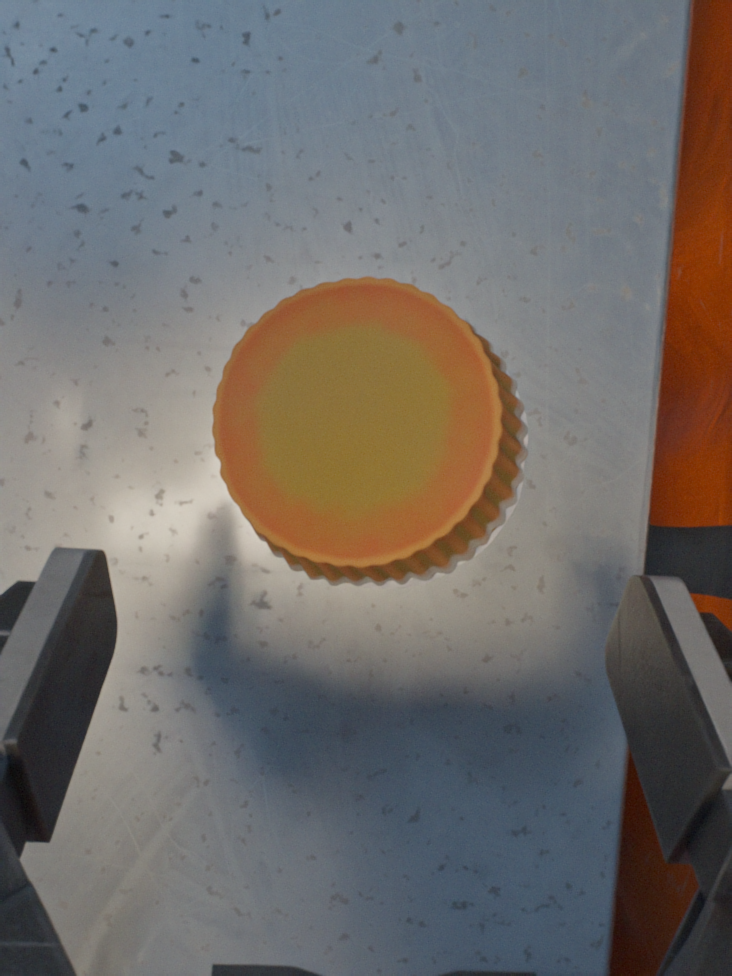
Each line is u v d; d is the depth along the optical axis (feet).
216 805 0.659
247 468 0.486
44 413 0.640
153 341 0.641
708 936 0.236
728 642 0.382
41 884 0.656
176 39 0.632
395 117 0.642
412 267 0.647
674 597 0.386
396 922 0.670
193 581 0.651
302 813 0.663
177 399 0.644
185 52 0.633
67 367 0.640
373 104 0.641
